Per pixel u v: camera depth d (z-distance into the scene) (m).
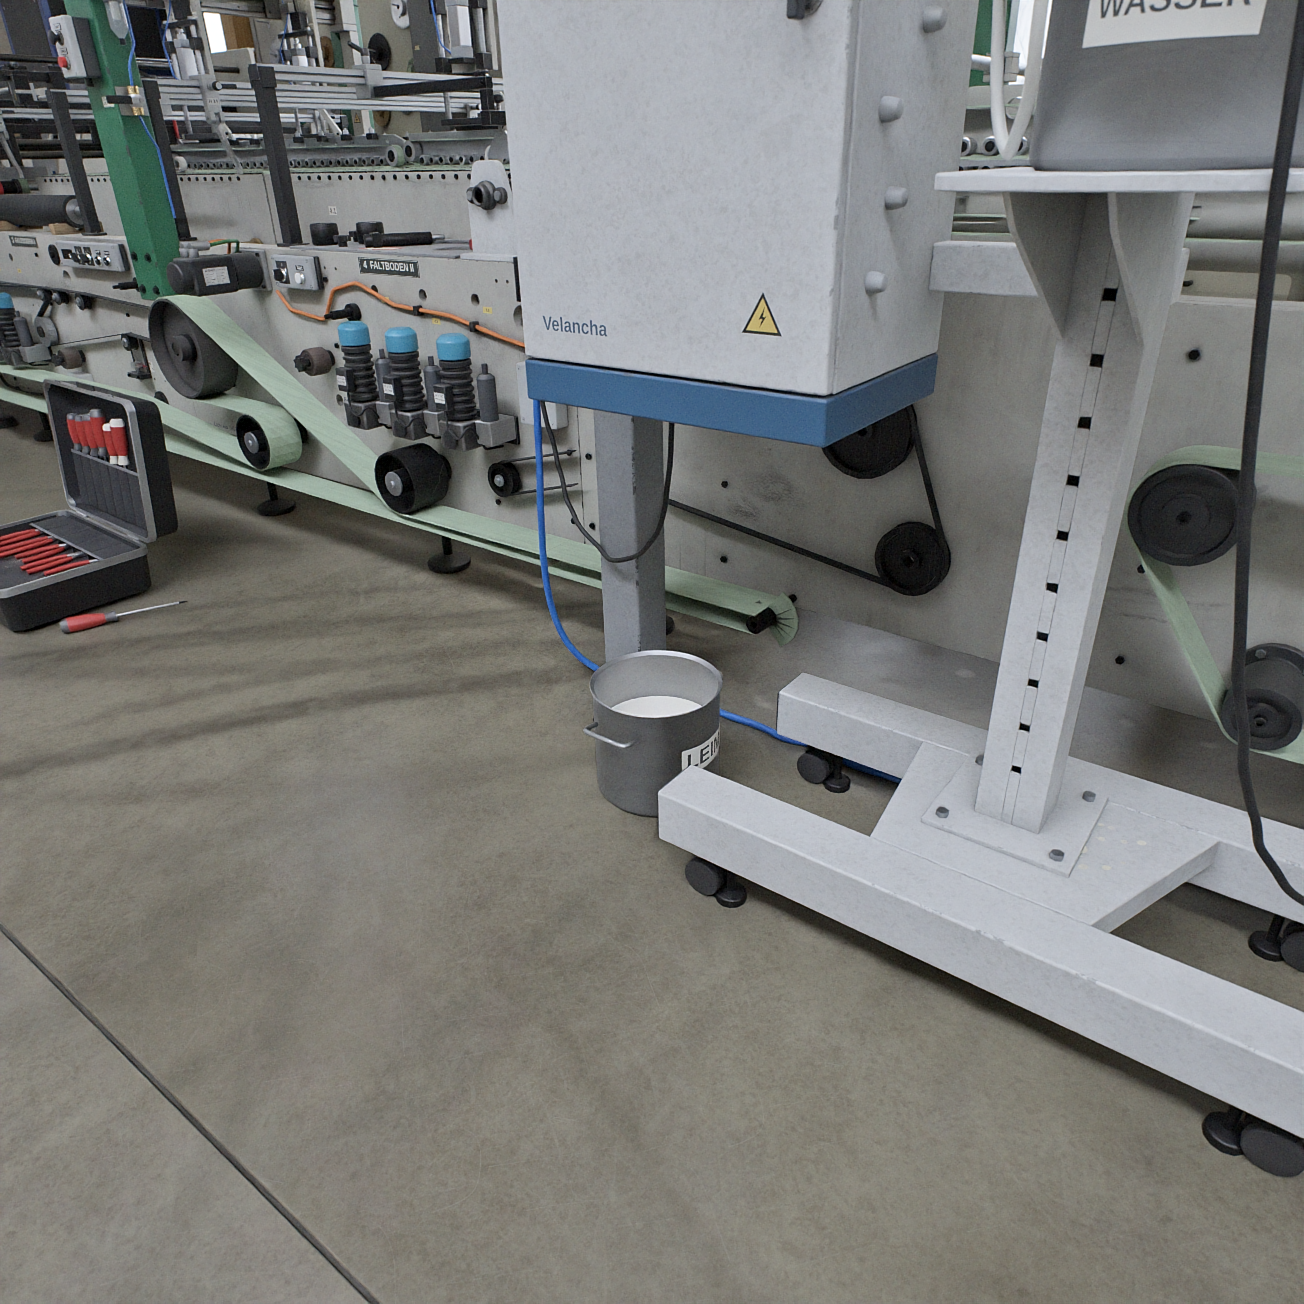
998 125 0.753
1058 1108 1.005
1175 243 0.855
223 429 2.684
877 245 0.924
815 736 1.460
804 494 1.604
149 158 2.334
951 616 1.526
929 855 1.122
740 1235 0.893
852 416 0.978
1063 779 1.251
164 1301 0.852
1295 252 2.470
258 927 1.268
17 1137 1.000
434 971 1.192
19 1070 1.074
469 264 1.865
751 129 0.862
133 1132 1.002
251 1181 0.957
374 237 2.075
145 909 1.303
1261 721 1.171
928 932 1.056
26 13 5.604
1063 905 1.044
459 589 2.252
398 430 2.025
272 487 2.751
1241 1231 0.887
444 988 1.168
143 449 2.153
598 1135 0.988
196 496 2.929
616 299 1.027
